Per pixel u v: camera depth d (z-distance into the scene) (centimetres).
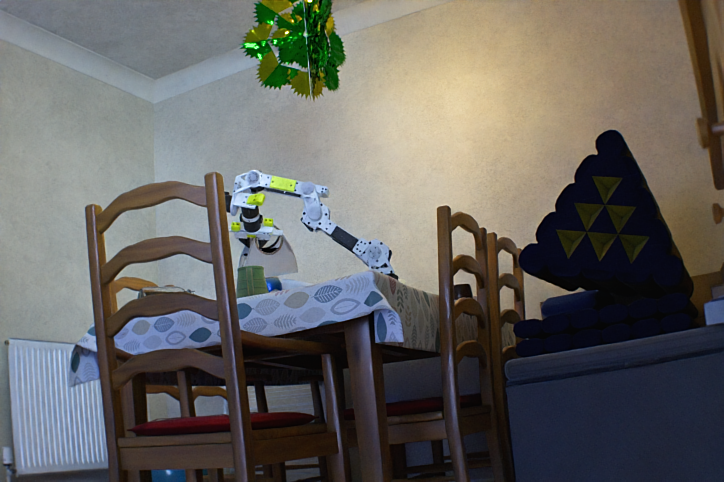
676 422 193.7
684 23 70.2
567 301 227.1
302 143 390.4
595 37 329.4
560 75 334.5
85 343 213.8
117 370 176.4
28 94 353.5
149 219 423.1
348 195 373.8
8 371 314.5
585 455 204.1
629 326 210.6
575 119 328.6
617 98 321.2
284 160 393.8
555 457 207.9
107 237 389.9
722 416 188.0
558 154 329.9
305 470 361.8
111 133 405.8
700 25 69.6
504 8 351.5
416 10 371.9
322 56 263.1
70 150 375.3
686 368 194.8
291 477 364.7
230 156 410.1
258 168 400.4
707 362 192.4
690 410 192.5
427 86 363.5
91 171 387.1
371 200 367.8
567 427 207.8
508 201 337.2
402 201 360.4
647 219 212.4
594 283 241.3
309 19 274.9
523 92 341.3
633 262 212.4
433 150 357.2
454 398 209.6
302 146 390.1
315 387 333.1
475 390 330.8
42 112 360.8
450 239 219.0
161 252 173.1
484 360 239.5
